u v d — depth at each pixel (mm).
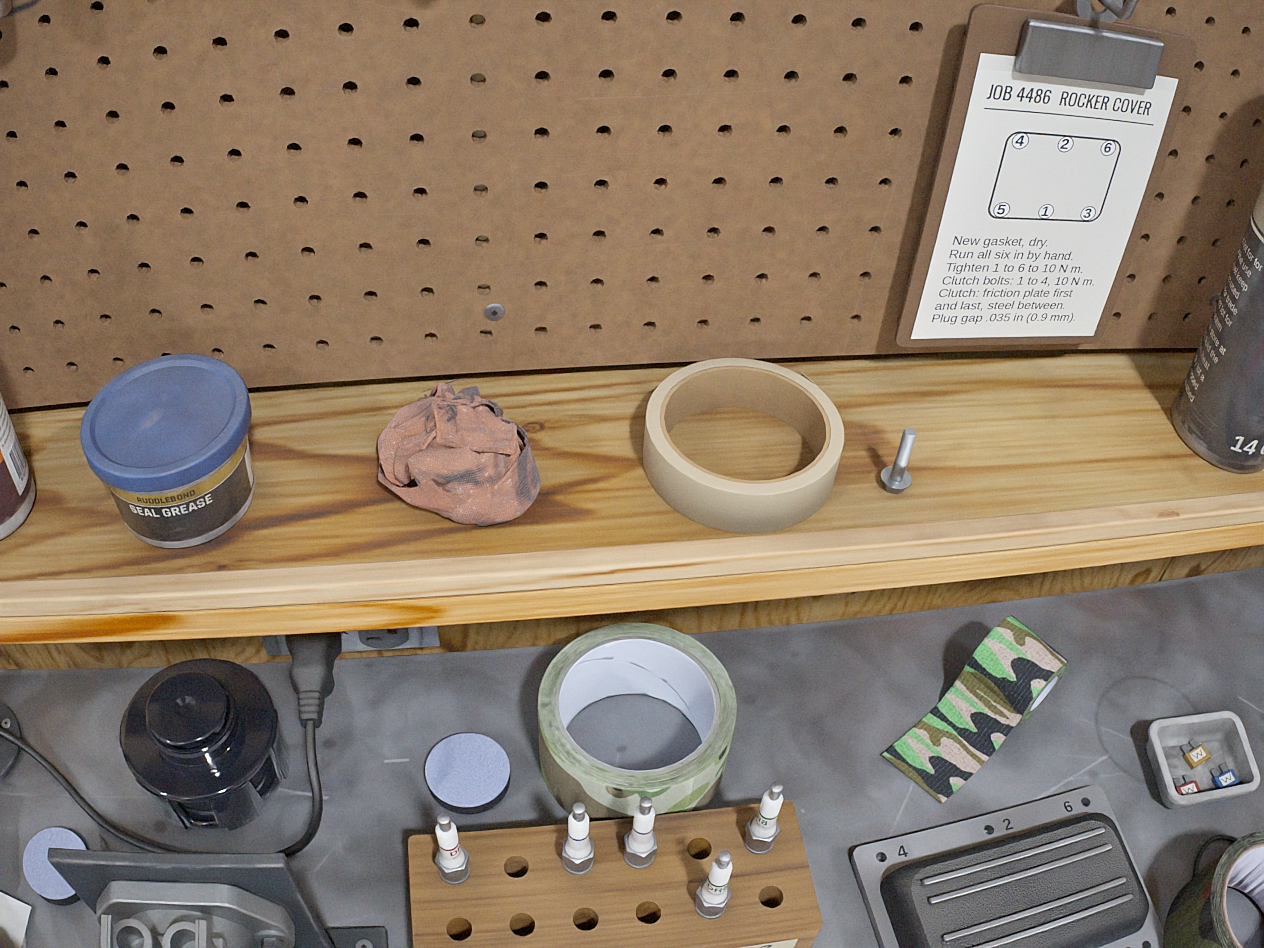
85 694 644
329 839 594
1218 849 609
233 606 416
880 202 476
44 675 649
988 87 420
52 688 643
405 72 399
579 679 643
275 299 464
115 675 657
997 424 525
